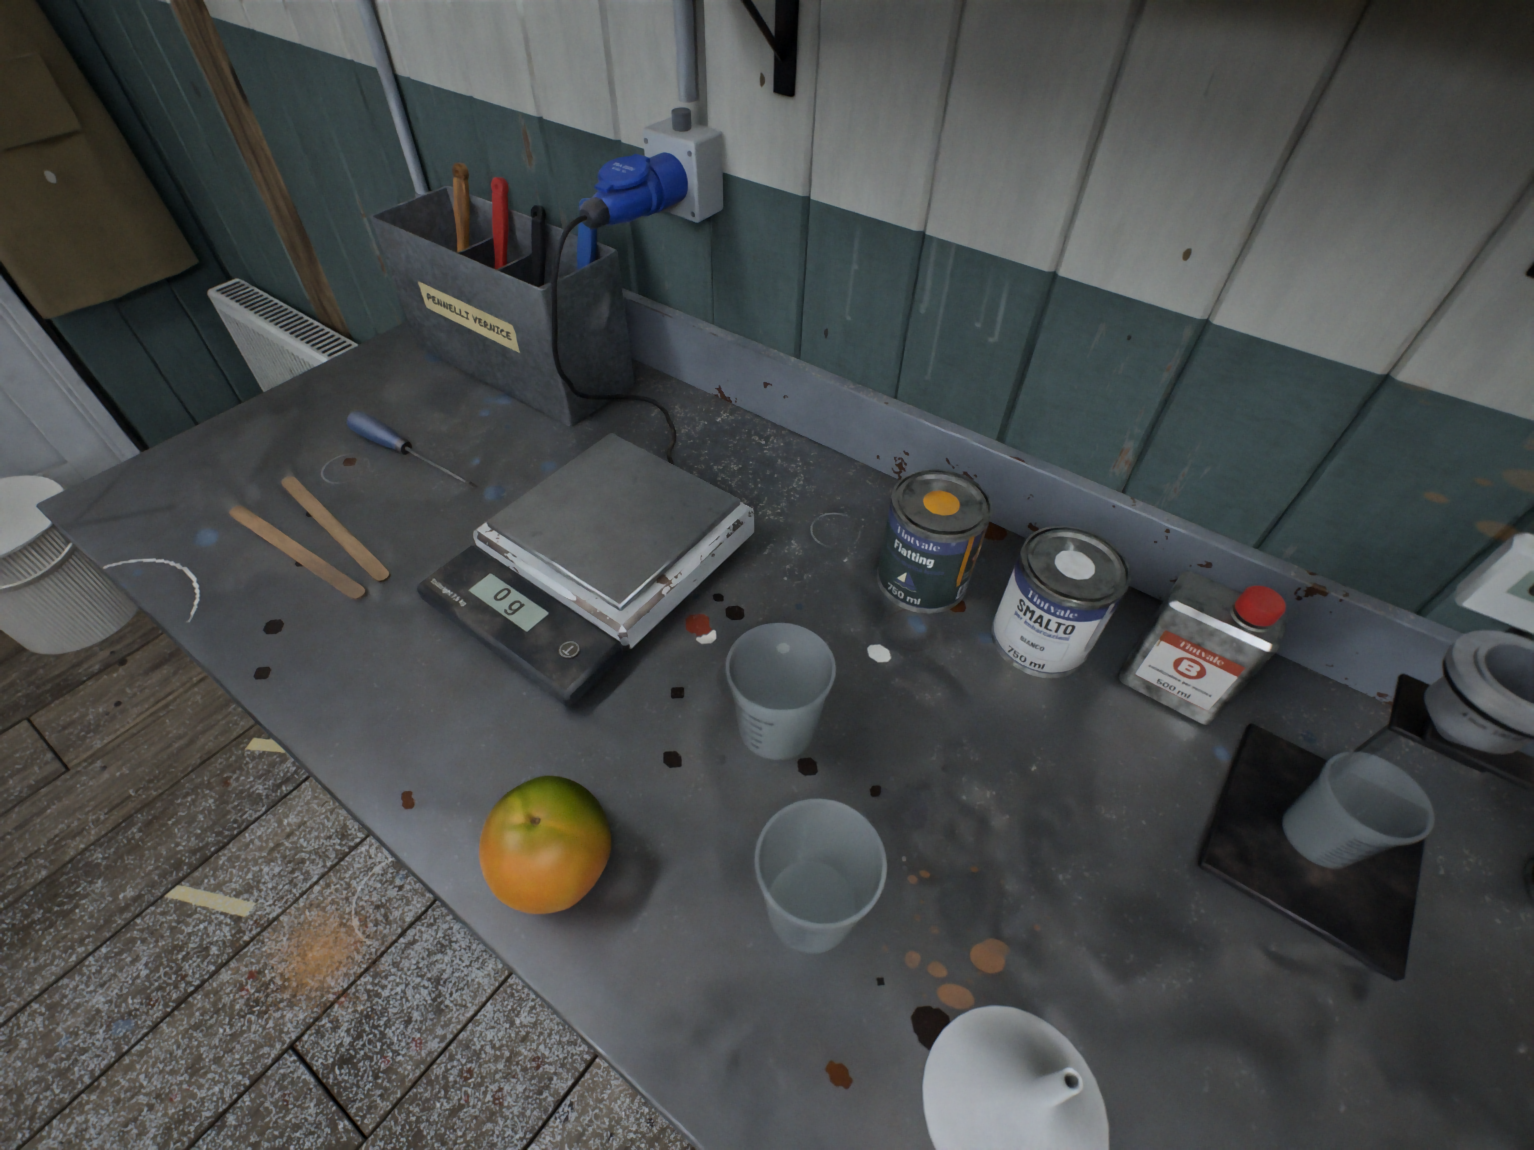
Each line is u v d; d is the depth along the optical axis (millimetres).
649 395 1072
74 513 903
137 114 1729
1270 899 606
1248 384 658
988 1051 510
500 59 952
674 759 696
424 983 1372
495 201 1009
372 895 1475
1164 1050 544
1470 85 475
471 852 636
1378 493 649
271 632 787
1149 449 750
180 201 1863
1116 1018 557
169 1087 1262
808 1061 537
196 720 1730
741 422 1033
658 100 847
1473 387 566
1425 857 640
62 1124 1226
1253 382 655
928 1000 564
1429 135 500
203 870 1503
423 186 1198
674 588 778
